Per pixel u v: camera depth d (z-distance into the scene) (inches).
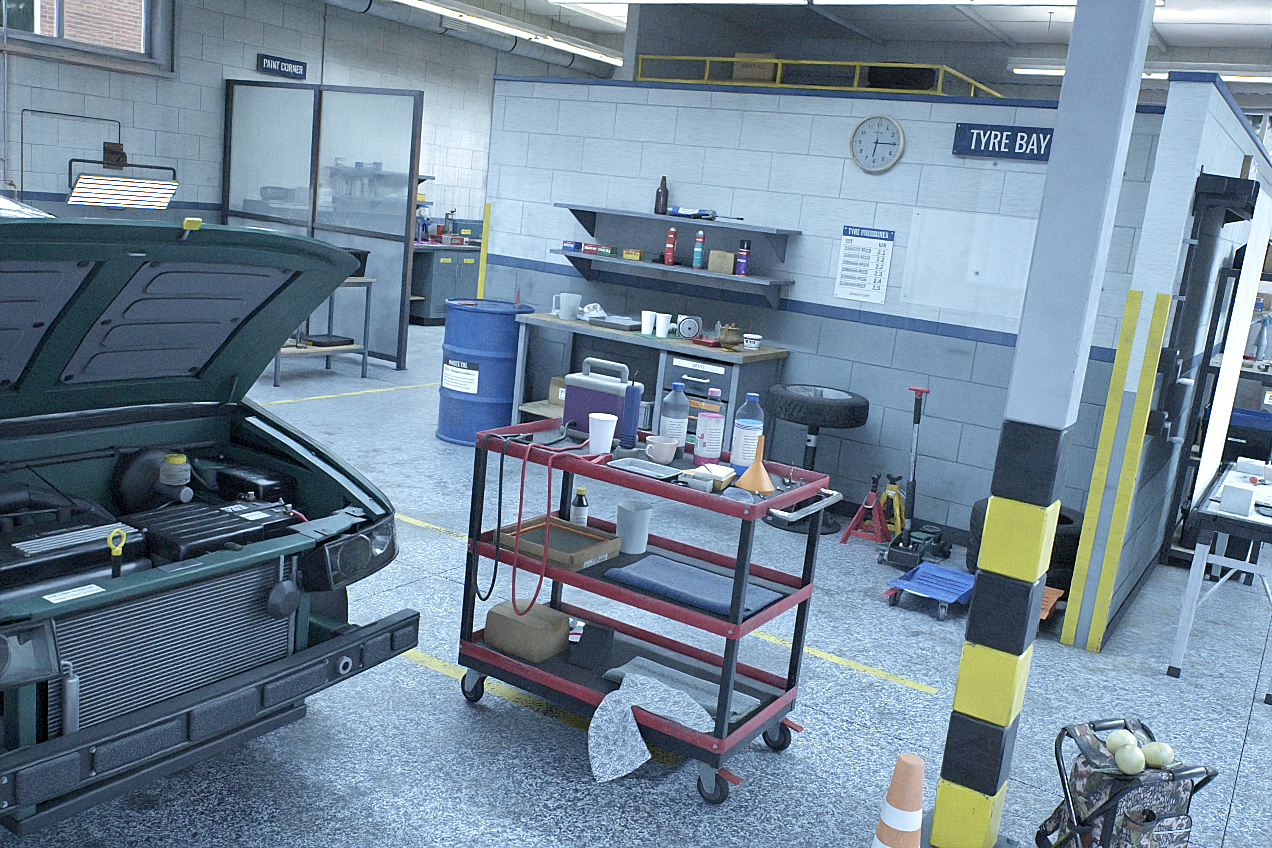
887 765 136.90
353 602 169.50
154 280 102.89
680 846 114.81
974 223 228.10
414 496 228.58
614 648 144.67
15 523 108.98
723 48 496.17
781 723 136.49
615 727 125.16
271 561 107.69
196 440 131.18
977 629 113.74
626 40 441.03
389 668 148.40
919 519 241.03
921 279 235.24
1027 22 423.43
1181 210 169.01
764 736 137.55
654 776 128.16
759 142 251.59
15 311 96.07
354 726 132.00
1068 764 142.44
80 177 353.04
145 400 120.66
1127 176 211.94
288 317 123.17
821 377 249.82
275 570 106.18
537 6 513.32
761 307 255.91
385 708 137.26
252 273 111.05
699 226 262.08
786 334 253.23
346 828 111.52
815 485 127.95
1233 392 213.50
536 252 288.28
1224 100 180.27
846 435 248.15
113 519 114.35
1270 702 169.06
